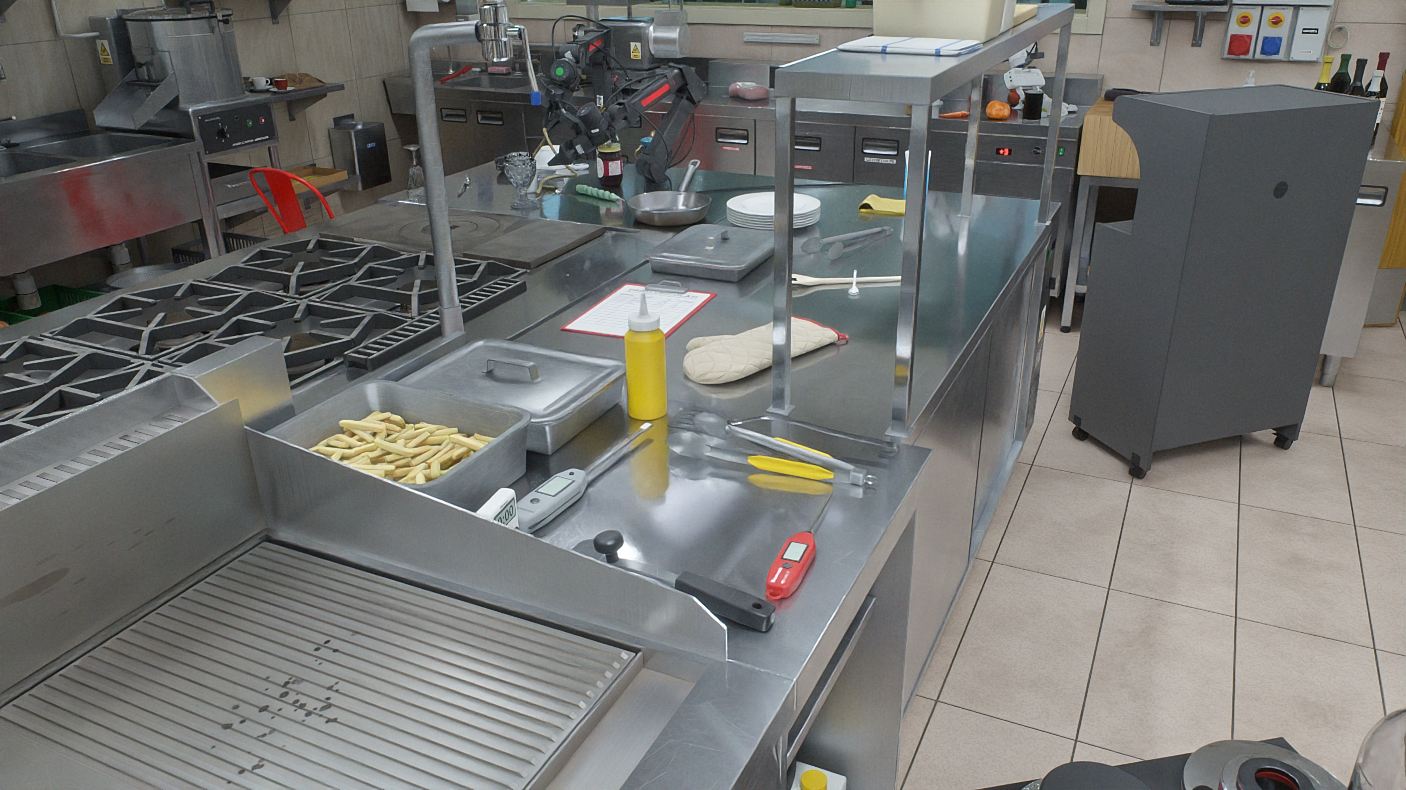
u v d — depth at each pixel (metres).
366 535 1.357
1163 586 2.822
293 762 1.048
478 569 1.288
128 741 1.079
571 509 1.477
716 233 2.583
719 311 2.275
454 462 1.532
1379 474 3.365
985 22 1.831
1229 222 3.008
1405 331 4.504
